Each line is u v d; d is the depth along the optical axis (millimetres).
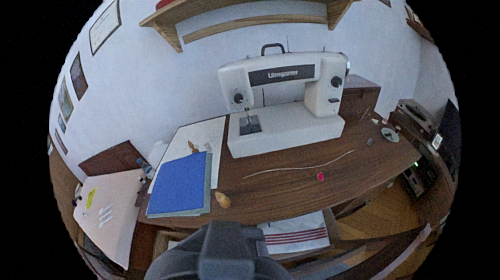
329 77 288
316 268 210
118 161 777
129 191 641
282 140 373
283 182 324
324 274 381
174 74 502
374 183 253
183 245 56
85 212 439
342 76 284
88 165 764
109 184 715
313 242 392
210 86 575
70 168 815
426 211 299
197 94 593
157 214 287
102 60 304
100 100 451
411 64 429
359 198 388
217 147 476
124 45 320
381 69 524
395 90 622
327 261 220
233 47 466
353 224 689
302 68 279
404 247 66
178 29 367
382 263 76
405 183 625
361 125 427
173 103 602
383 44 404
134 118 609
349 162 322
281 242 421
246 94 312
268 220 259
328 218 453
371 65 517
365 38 409
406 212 530
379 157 303
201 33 393
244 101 325
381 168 275
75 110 374
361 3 261
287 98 662
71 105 312
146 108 586
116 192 641
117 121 589
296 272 215
